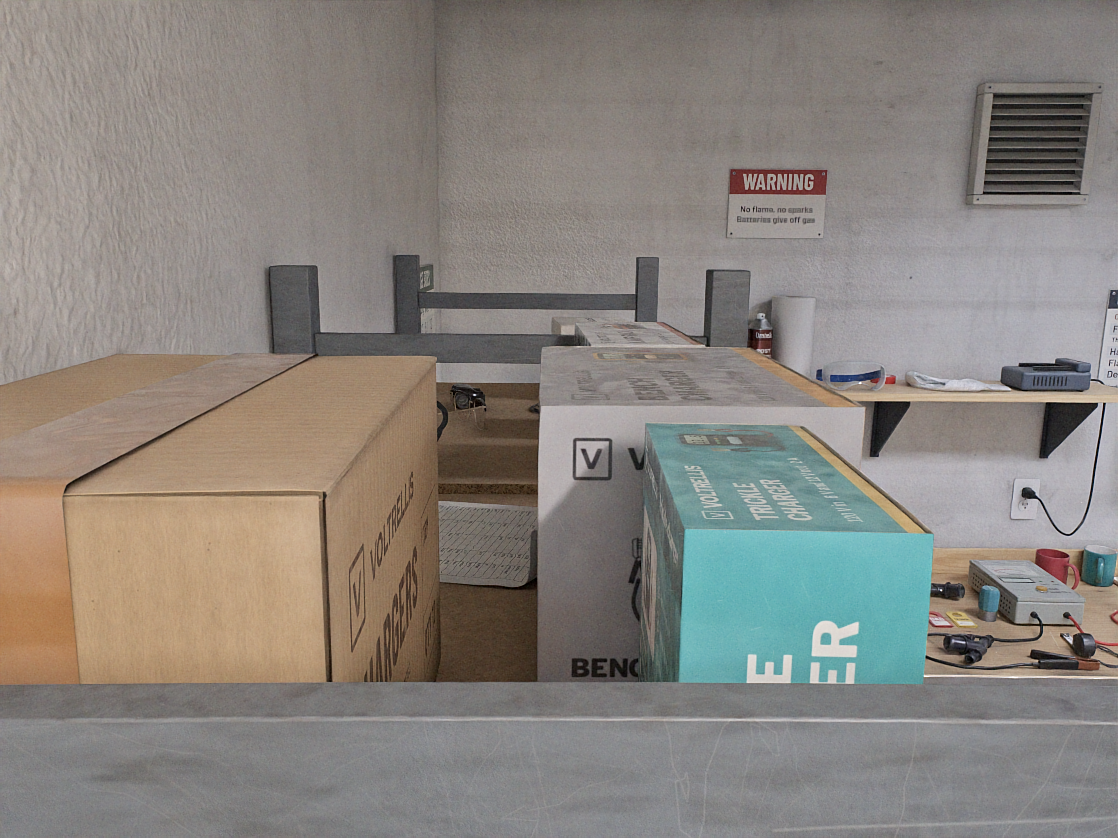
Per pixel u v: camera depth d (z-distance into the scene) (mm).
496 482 1007
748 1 2285
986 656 2062
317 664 259
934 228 2402
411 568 434
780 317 2326
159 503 249
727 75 2319
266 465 276
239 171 841
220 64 794
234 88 828
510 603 672
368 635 320
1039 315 2452
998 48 2317
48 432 313
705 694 198
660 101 2329
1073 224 2406
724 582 250
